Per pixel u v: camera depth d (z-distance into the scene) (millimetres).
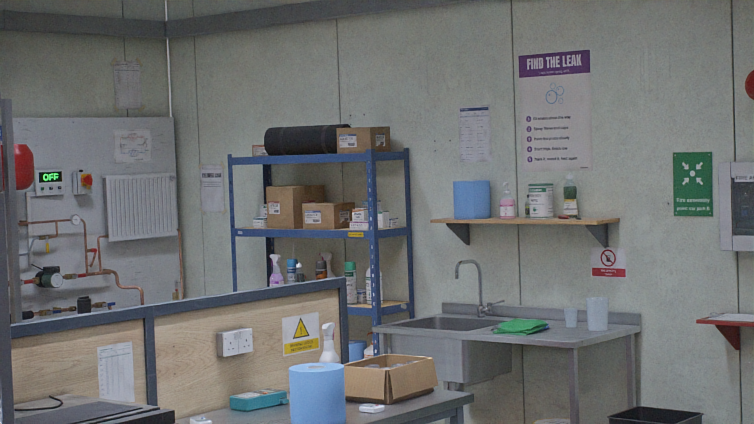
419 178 7271
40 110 7784
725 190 6006
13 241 6778
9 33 7623
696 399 6282
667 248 6332
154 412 4029
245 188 8148
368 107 7475
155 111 8449
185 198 8504
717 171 6145
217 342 4901
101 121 8032
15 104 7654
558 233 6718
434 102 7174
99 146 8021
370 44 7438
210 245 8380
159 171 8380
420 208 7279
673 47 6250
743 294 6098
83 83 8020
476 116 6992
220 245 8321
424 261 7282
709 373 6231
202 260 8435
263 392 4935
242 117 8128
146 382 4651
